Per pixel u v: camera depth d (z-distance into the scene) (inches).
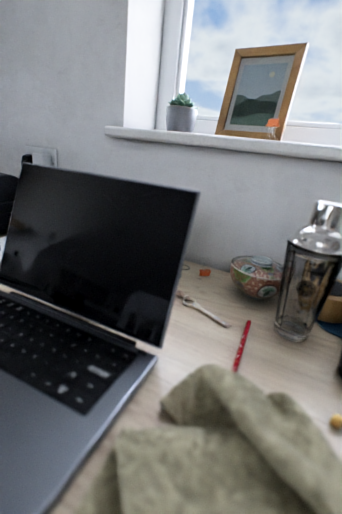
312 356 15.66
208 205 25.95
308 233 14.71
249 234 25.00
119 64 25.93
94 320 14.86
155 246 13.79
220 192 25.10
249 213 24.48
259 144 21.31
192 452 8.85
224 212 25.46
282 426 9.40
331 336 17.84
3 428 9.18
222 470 8.49
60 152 32.09
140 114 29.62
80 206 15.52
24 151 34.64
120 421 10.53
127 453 8.62
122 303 14.31
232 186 24.47
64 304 15.61
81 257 15.34
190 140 23.60
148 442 9.00
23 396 10.38
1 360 11.83
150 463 8.37
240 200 24.51
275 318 17.47
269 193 23.27
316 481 7.08
